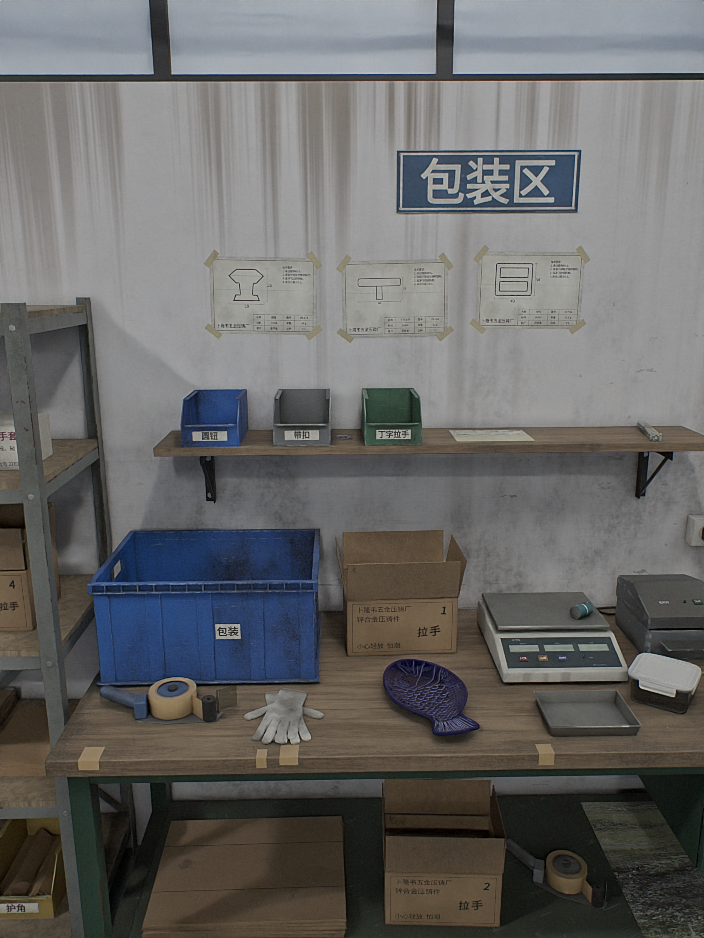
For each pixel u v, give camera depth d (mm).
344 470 2278
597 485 2303
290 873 2125
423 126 2050
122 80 2121
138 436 2242
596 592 2388
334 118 2042
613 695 1849
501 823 2000
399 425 2002
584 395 2236
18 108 2022
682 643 2021
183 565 2272
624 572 2374
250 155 2060
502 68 2154
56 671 1861
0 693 2356
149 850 2281
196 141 2050
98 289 2139
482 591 2381
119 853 2374
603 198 2103
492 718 1787
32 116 2028
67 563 2335
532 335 2191
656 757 1662
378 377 2212
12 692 2369
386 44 2134
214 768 1650
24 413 1706
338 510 2308
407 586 2033
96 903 1764
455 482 2293
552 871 2120
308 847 2222
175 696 1788
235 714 1810
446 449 2020
